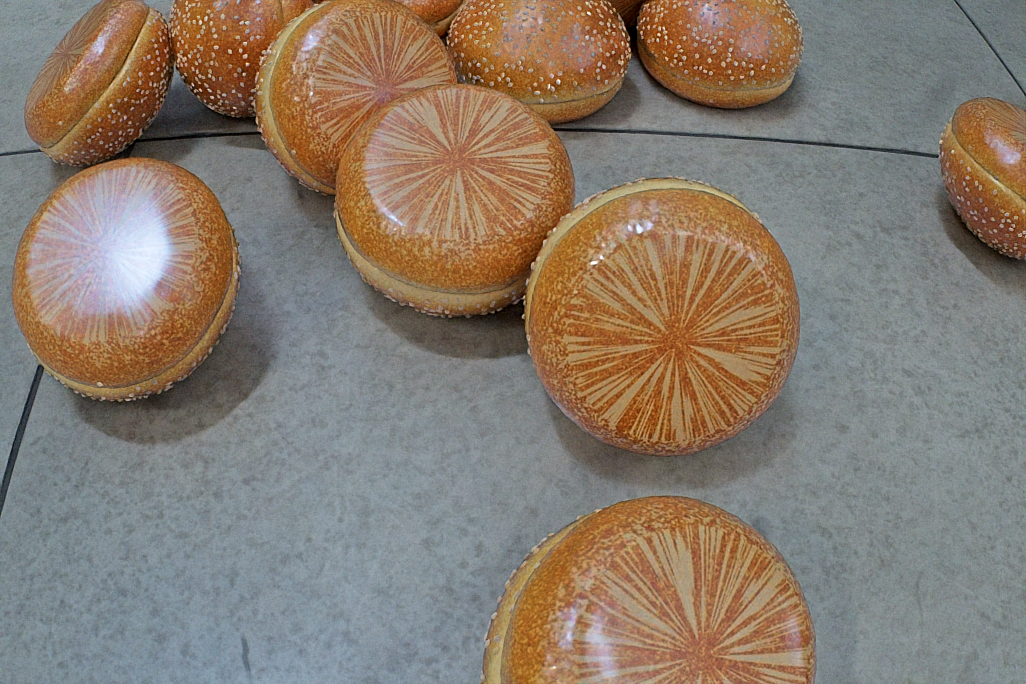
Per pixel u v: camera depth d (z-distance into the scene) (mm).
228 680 260
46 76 383
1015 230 355
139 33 376
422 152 323
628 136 441
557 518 305
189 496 303
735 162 433
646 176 422
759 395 285
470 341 354
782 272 277
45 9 541
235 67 385
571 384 284
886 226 410
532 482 314
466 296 323
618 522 222
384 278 324
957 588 287
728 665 209
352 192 318
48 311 277
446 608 282
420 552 295
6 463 305
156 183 300
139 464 310
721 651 210
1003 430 333
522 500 309
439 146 325
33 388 331
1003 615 278
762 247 273
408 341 352
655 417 287
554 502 309
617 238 270
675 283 272
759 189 421
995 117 361
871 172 436
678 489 314
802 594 229
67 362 279
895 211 418
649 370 282
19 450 309
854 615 282
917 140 461
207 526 296
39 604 268
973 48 546
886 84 497
